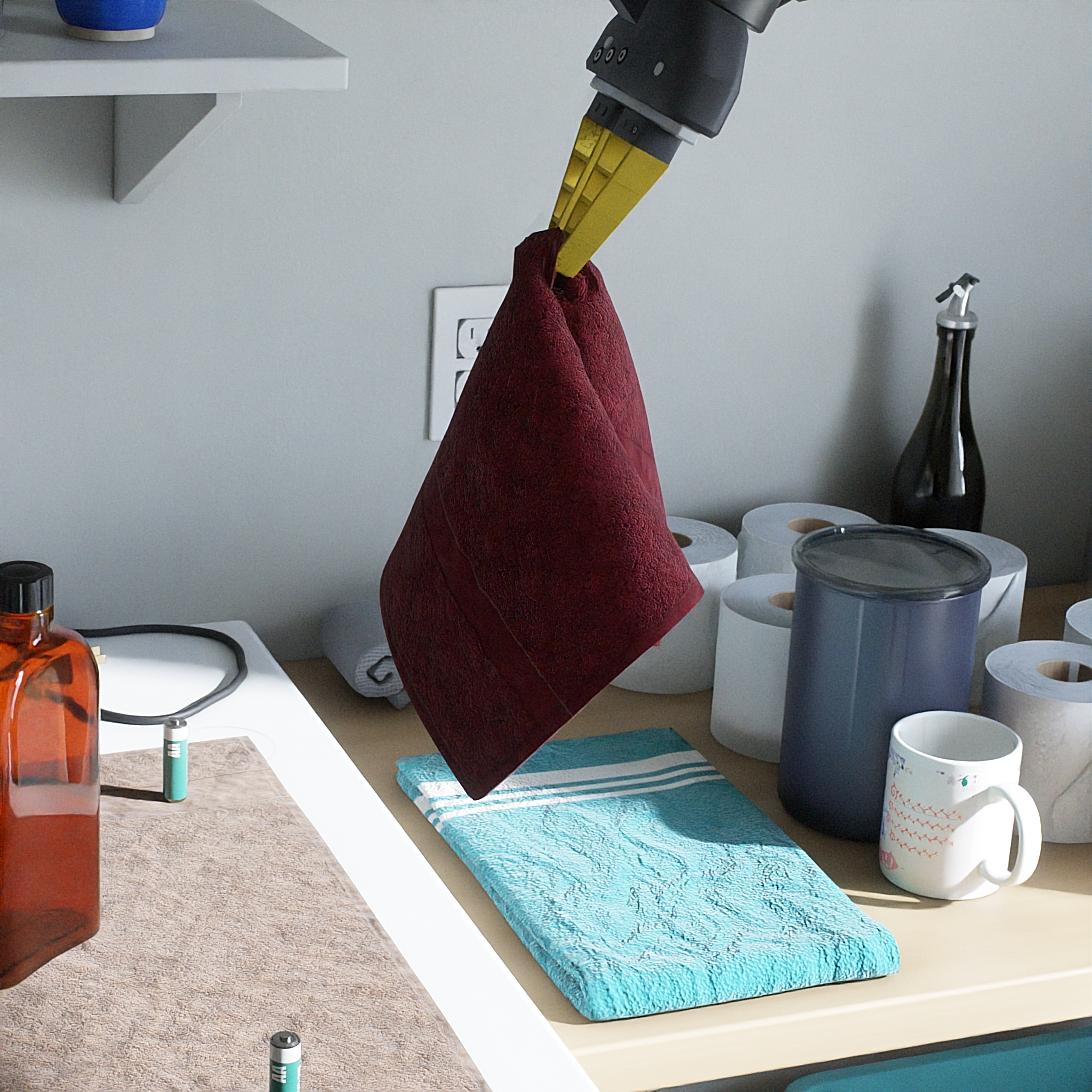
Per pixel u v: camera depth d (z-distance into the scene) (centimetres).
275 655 200.9
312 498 197.7
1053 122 210.4
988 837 169.4
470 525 120.2
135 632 184.4
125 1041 134.1
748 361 207.4
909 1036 159.8
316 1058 133.6
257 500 196.1
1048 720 176.6
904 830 170.2
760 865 168.9
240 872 151.8
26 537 190.4
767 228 204.1
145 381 189.8
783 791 181.0
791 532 203.6
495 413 118.5
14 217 182.4
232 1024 136.2
